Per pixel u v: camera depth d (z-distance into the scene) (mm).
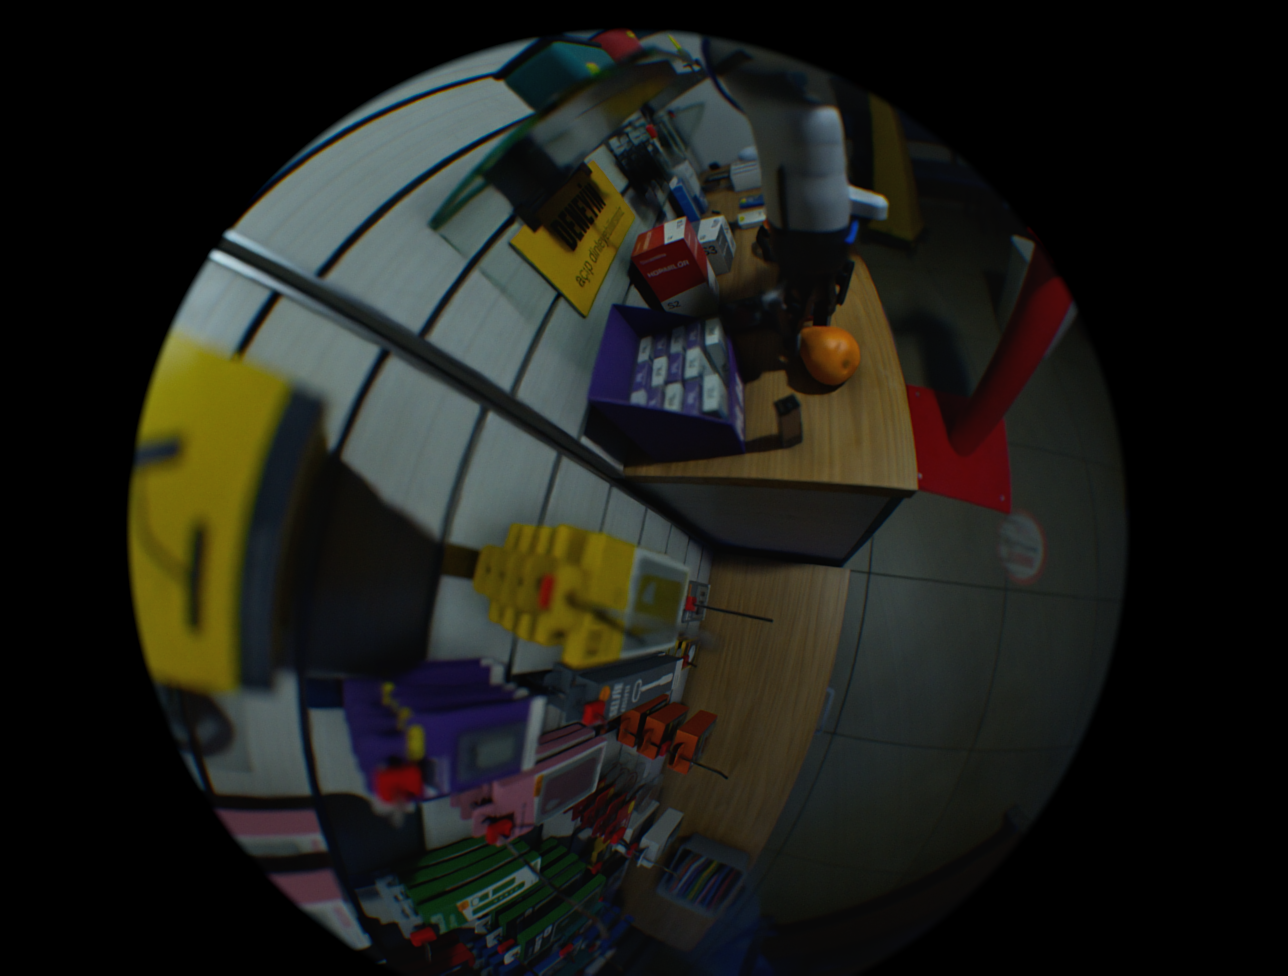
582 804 354
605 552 203
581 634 191
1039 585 452
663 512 577
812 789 757
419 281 157
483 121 115
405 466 187
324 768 117
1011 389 356
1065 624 332
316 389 120
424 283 161
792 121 62
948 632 662
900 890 342
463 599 239
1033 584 472
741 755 627
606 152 268
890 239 872
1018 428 560
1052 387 411
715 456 355
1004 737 391
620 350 320
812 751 811
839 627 598
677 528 590
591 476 366
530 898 203
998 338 592
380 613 177
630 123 282
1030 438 521
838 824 645
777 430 320
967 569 664
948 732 550
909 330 890
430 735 130
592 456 361
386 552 180
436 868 152
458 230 164
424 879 131
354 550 160
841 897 468
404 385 174
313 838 61
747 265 399
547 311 280
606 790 370
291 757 97
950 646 645
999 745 393
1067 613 334
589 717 261
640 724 463
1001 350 324
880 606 831
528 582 199
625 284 371
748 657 696
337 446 147
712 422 285
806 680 606
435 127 86
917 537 801
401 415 177
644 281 410
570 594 189
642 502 466
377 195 94
